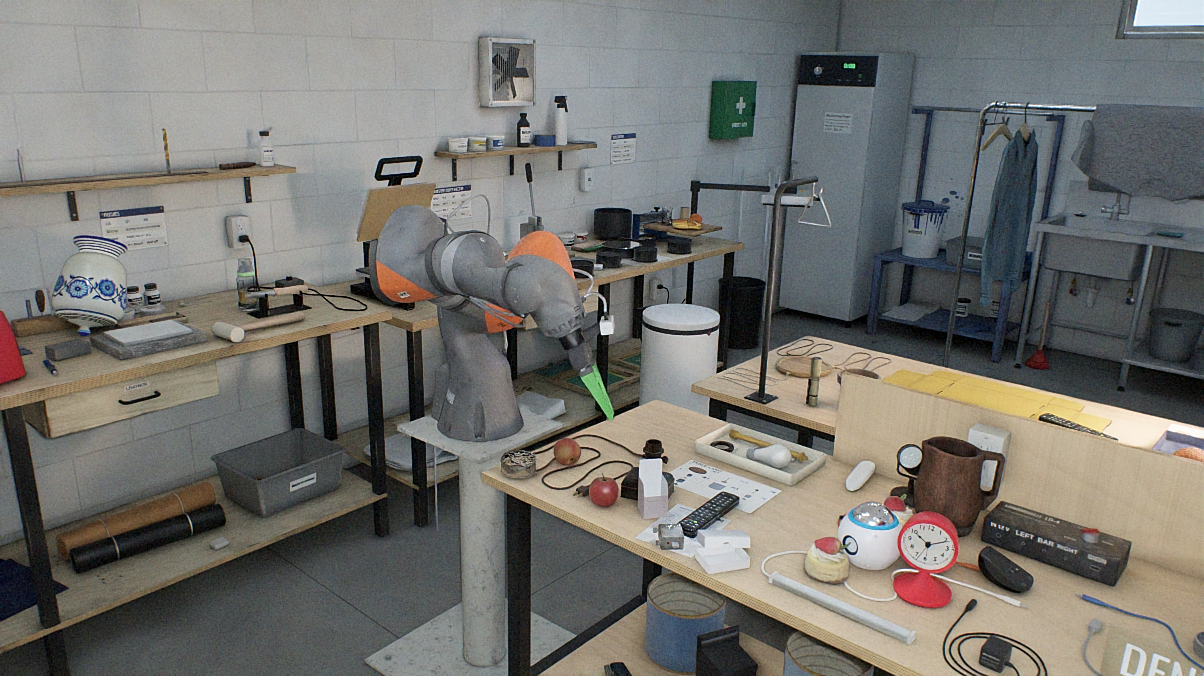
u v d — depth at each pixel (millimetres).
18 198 2809
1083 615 1560
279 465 3499
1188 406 4978
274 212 3466
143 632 2837
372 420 3288
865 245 6184
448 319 2382
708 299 5932
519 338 4648
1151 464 1696
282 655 2743
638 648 2335
